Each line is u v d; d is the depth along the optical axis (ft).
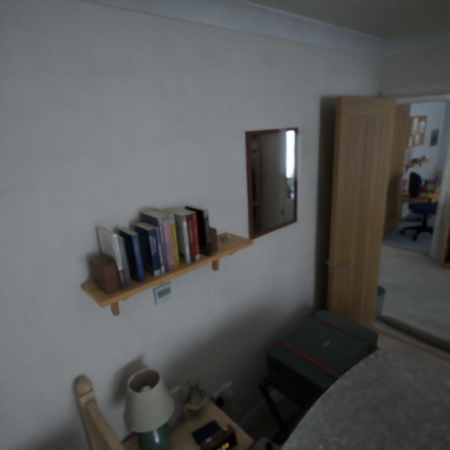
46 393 3.747
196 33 4.167
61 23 3.138
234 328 5.868
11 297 3.307
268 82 5.238
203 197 4.776
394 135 15.432
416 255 14.442
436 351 8.647
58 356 3.758
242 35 4.686
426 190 18.811
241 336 6.056
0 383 3.394
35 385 3.644
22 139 3.106
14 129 3.048
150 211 4.000
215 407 5.030
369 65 7.357
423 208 15.594
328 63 6.261
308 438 3.166
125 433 4.641
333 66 6.395
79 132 3.441
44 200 3.339
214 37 4.365
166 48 3.926
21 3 2.901
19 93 3.020
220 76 4.560
